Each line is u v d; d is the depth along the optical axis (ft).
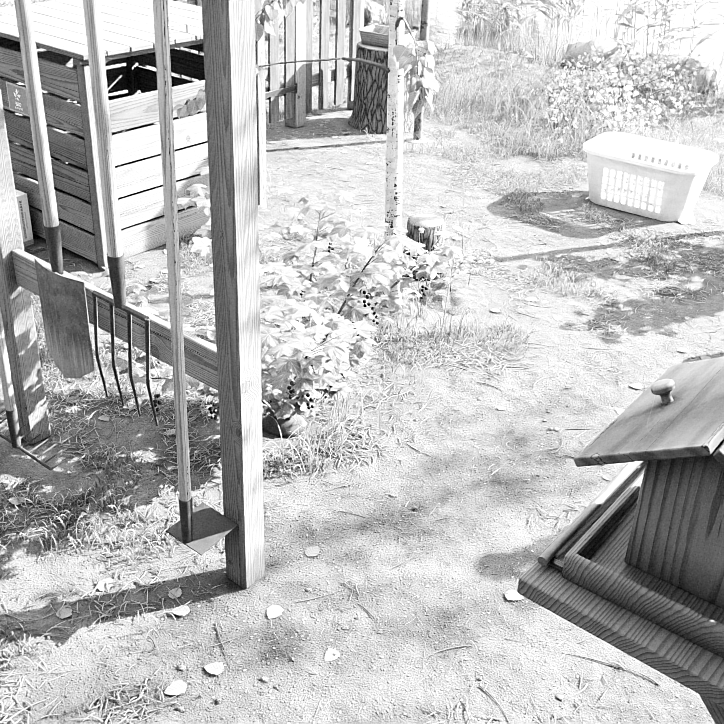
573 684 7.024
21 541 8.163
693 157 15.570
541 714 6.785
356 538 8.334
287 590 7.757
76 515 8.465
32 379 9.082
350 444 9.548
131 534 8.284
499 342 11.550
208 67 5.821
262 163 14.395
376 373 10.797
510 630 7.469
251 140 6.058
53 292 7.474
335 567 8.006
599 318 12.165
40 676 6.905
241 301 6.507
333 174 16.558
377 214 15.019
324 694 6.855
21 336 8.819
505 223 14.873
